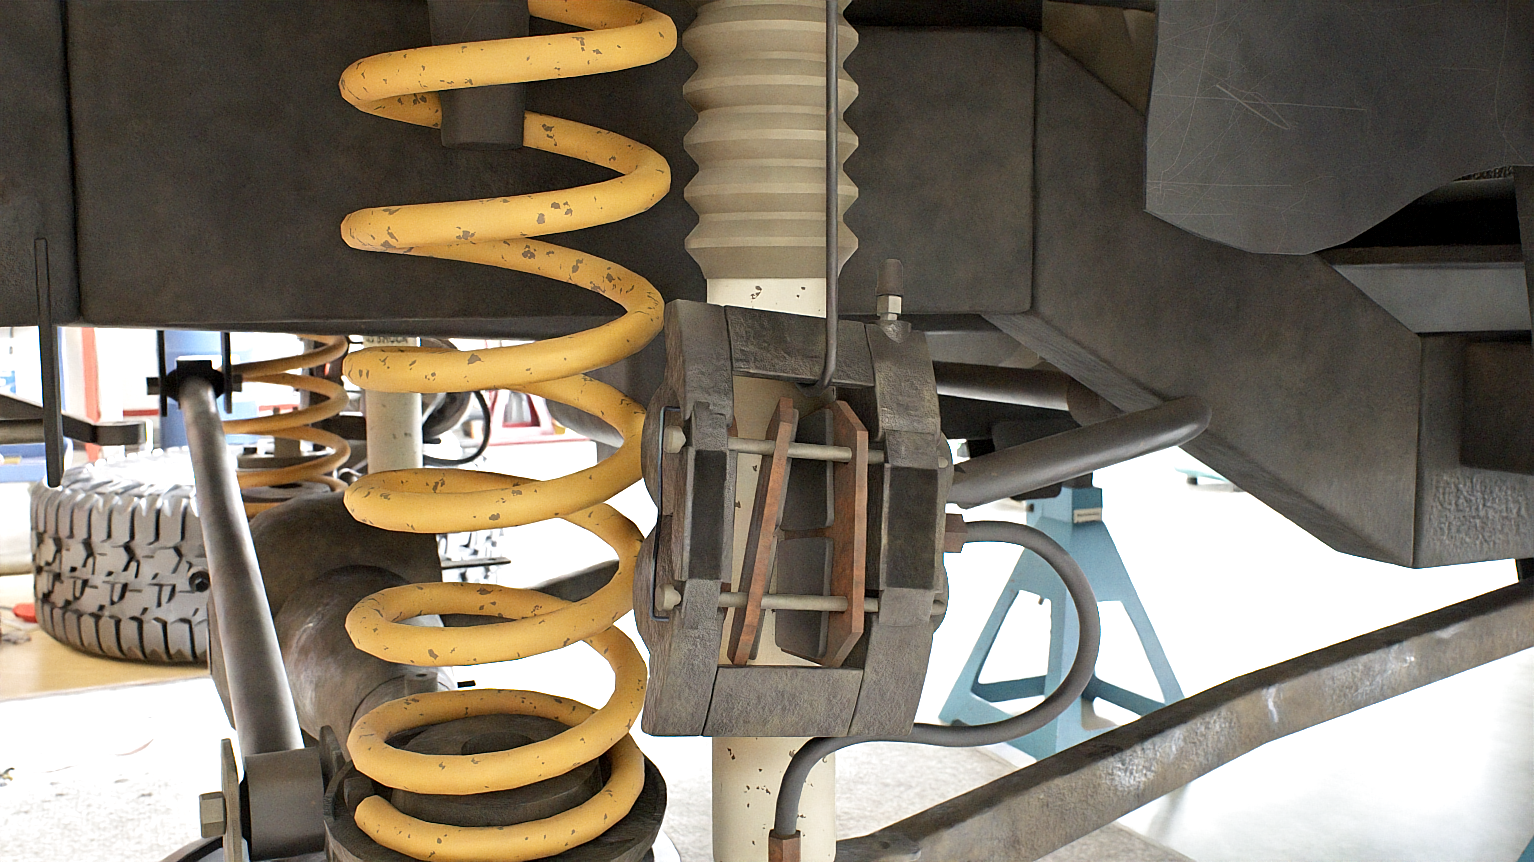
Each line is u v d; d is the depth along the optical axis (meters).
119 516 2.249
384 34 0.695
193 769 1.799
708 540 0.535
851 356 0.582
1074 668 0.659
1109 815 0.905
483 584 0.702
